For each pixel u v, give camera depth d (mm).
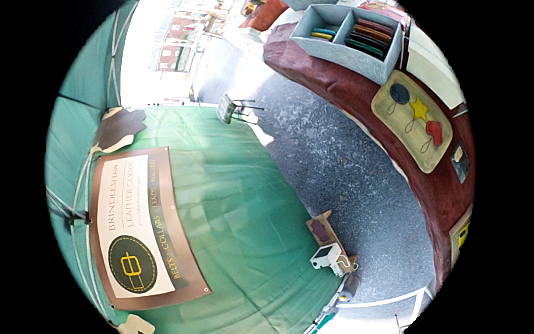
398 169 279
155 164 728
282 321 407
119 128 620
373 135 307
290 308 504
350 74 237
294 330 343
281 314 455
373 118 227
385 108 188
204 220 745
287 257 815
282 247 856
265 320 397
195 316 285
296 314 469
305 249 923
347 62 203
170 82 2613
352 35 125
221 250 672
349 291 609
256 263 697
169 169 775
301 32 223
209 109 1611
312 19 178
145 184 603
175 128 1090
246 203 983
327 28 206
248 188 1087
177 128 1105
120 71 444
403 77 103
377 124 223
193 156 1012
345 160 906
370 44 109
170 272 388
